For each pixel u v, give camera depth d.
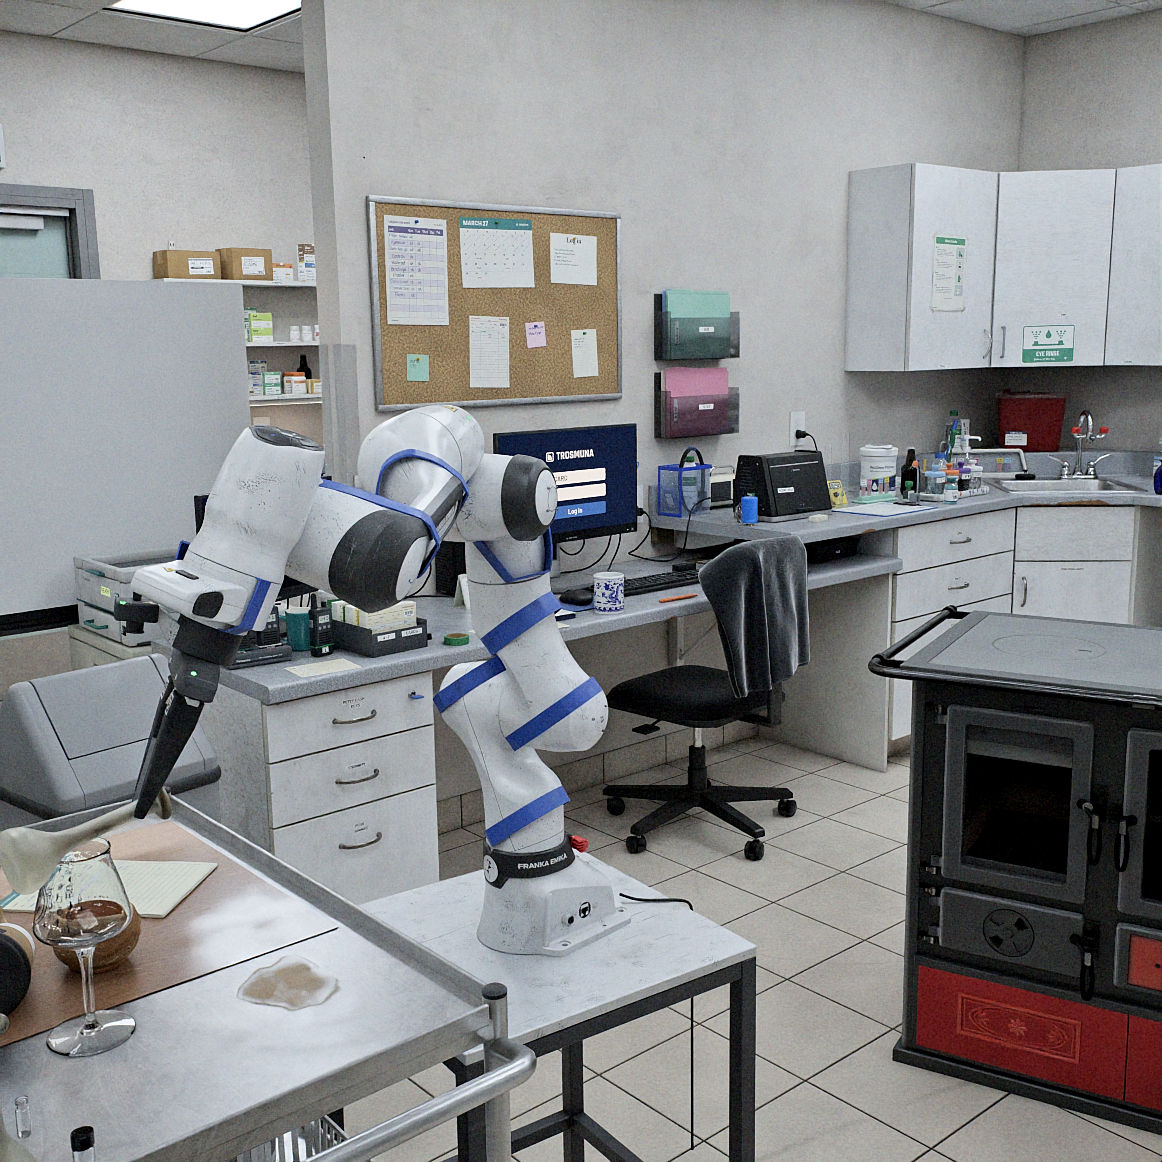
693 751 3.990
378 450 1.407
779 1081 2.662
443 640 3.269
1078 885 2.474
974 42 5.307
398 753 3.130
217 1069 1.175
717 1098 2.606
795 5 4.587
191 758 2.687
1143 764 2.378
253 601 1.137
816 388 4.935
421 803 3.195
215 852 1.669
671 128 4.275
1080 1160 2.404
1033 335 5.115
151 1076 1.166
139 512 3.828
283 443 1.142
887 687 4.465
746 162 4.527
